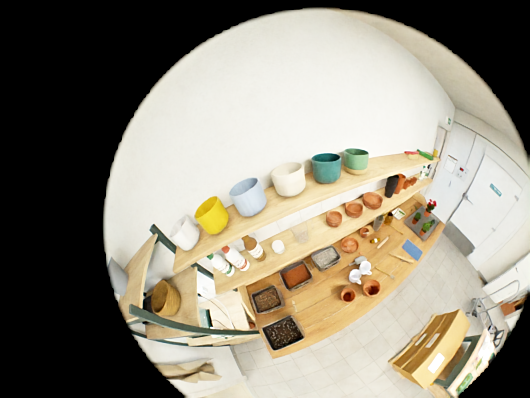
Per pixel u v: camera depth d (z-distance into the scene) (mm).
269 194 521
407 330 1166
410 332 1132
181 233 285
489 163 649
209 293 780
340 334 1304
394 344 1075
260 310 760
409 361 667
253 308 754
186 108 138
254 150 418
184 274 479
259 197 412
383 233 1245
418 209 1411
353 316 780
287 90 299
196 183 347
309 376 886
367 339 1208
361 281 956
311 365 1009
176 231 317
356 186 543
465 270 1475
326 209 881
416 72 297
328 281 981
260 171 494
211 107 203
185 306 350
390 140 724
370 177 567
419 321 1203
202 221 318
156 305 223
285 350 617
